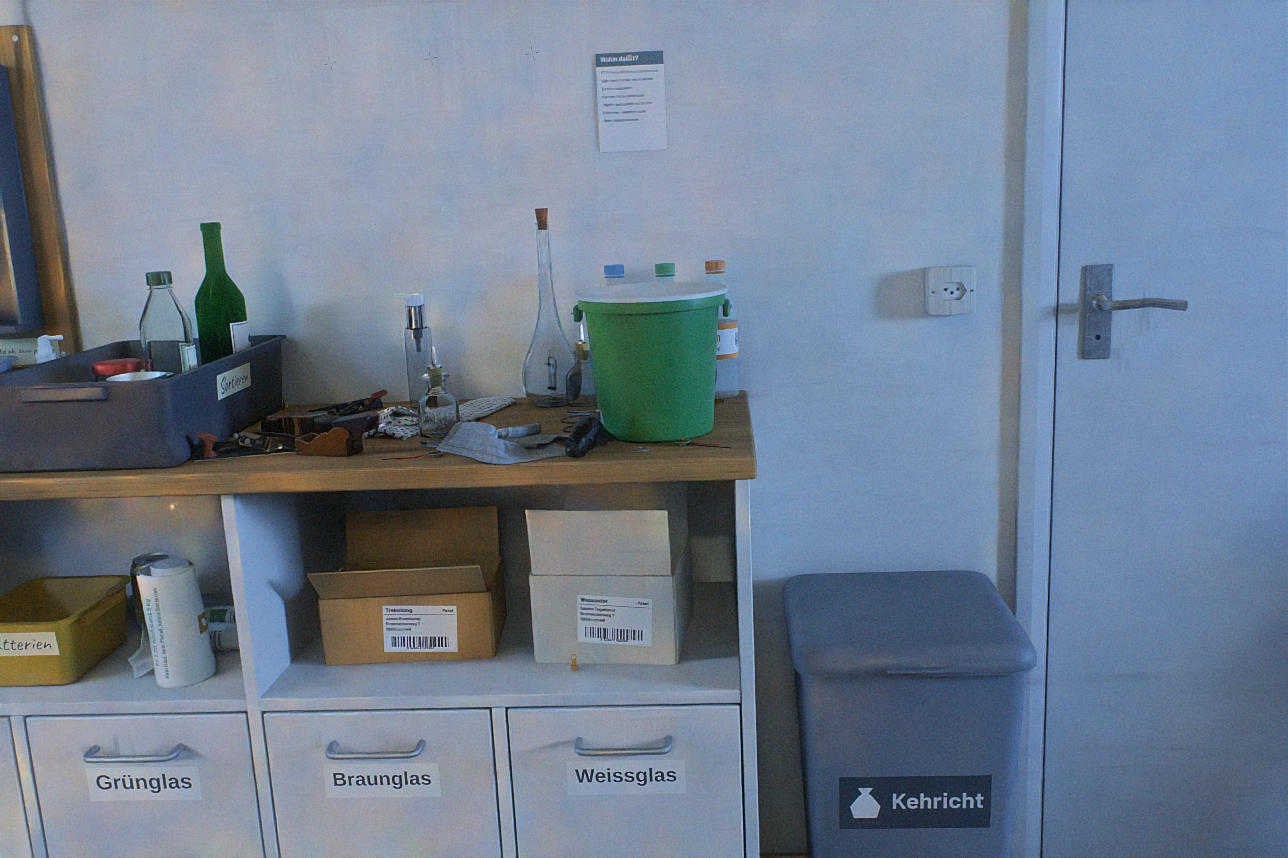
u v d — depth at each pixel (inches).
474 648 66.92
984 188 72.45
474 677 64.55
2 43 72.91
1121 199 72.24
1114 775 80.39
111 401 59.88
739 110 72.22
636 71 71.94
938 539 77.39
